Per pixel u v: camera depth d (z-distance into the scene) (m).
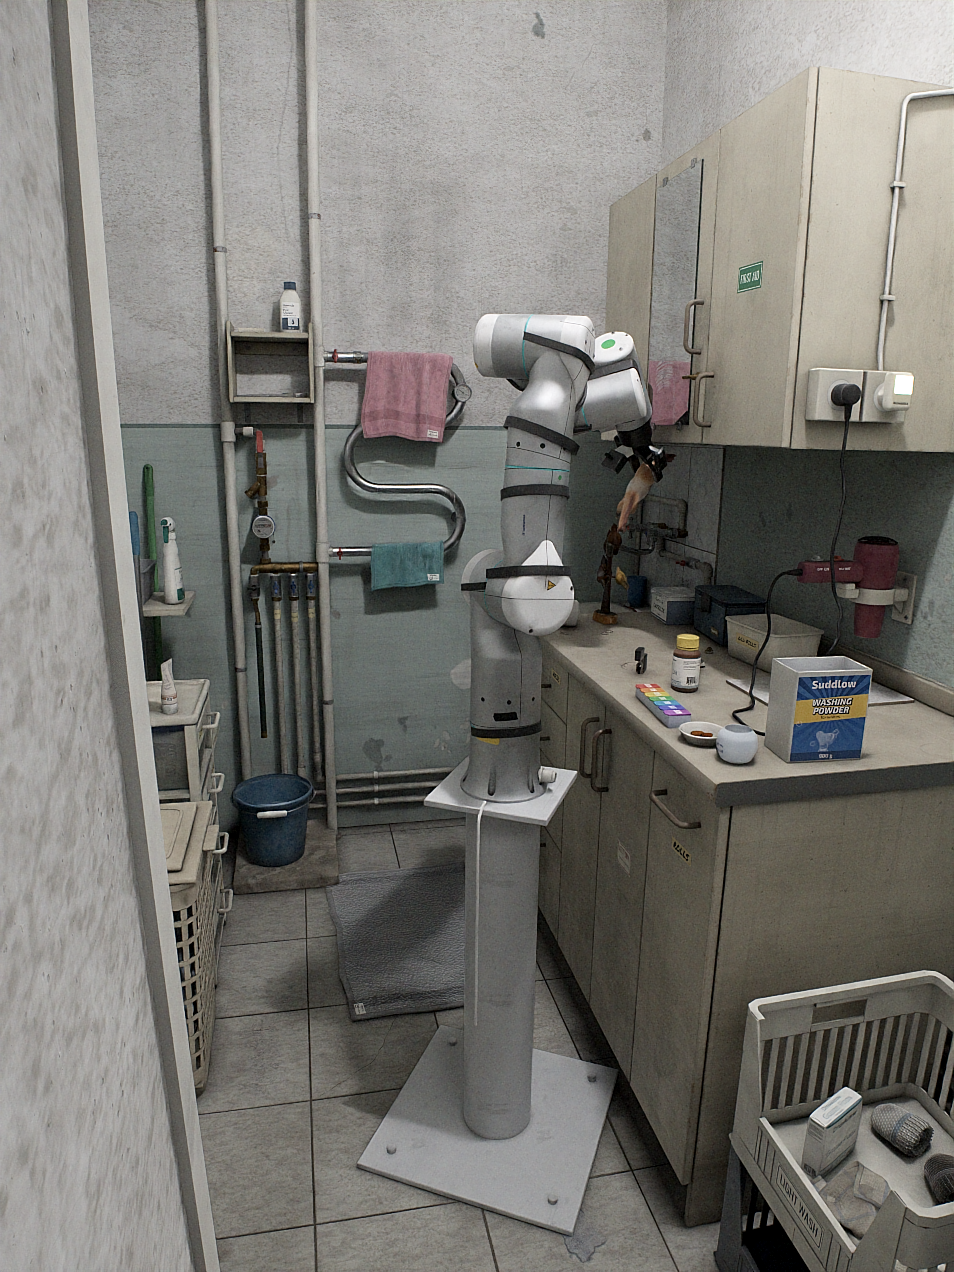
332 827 2.877
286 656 2.797
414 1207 1.496
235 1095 1.750
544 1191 1.516
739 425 1.542
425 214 2.564
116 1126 0.197
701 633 2.155
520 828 1.477
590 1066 1.833
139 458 2.557
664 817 1.458
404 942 2.295
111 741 0.222
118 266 2.420
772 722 1.346
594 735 1.698
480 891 1.515
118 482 0.228
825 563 1.589
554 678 2.079
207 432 2.581
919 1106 1.376
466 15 2.452
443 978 2.143
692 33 2.411
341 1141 1.639
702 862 1.319
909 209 1.356
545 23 2.502
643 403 1.632
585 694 1.852
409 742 2.959
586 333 1.268
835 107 1.291
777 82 2.001
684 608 2.237
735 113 2.203
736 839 1.274
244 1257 1.388
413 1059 1.868
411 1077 1.795
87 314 0.205
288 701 2.834
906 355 1.416
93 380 0.208
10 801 0.145
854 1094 1.273
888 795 1.316
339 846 2.843
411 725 2.946
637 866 1.588
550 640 2.065
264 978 2.141
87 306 0.204
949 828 1.360
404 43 2.436
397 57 2.441
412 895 2.532
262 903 2.487
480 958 1.546
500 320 1.303
